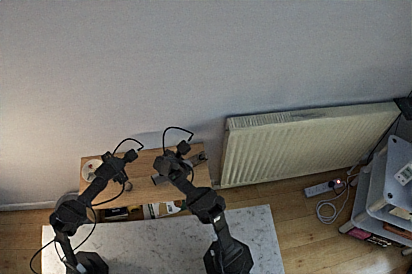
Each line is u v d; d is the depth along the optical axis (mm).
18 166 1318
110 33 811
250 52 981
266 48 975
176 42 893
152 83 1030
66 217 847
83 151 1314
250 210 1311
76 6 701
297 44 976
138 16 782
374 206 1372
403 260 1647
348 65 1106
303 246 1735
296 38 951
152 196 1253
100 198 1234
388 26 928
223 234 947
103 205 1217
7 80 850
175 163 1063
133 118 1179
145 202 1236
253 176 1665
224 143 1387
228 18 845
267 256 1196
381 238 1628
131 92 1048
